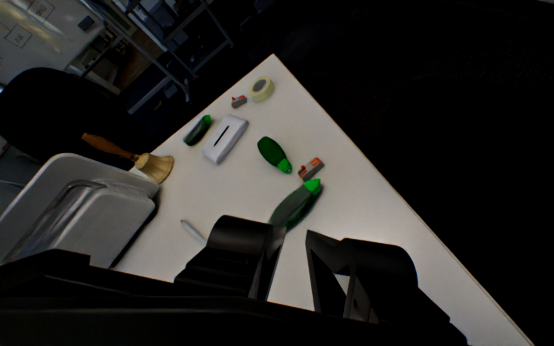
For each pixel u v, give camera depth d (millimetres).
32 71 784
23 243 296
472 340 148
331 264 81
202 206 357
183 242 340
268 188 303
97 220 341
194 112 2142
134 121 1005
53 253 50
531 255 160
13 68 1624
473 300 156
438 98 159
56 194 319
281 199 283
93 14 1546
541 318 173
